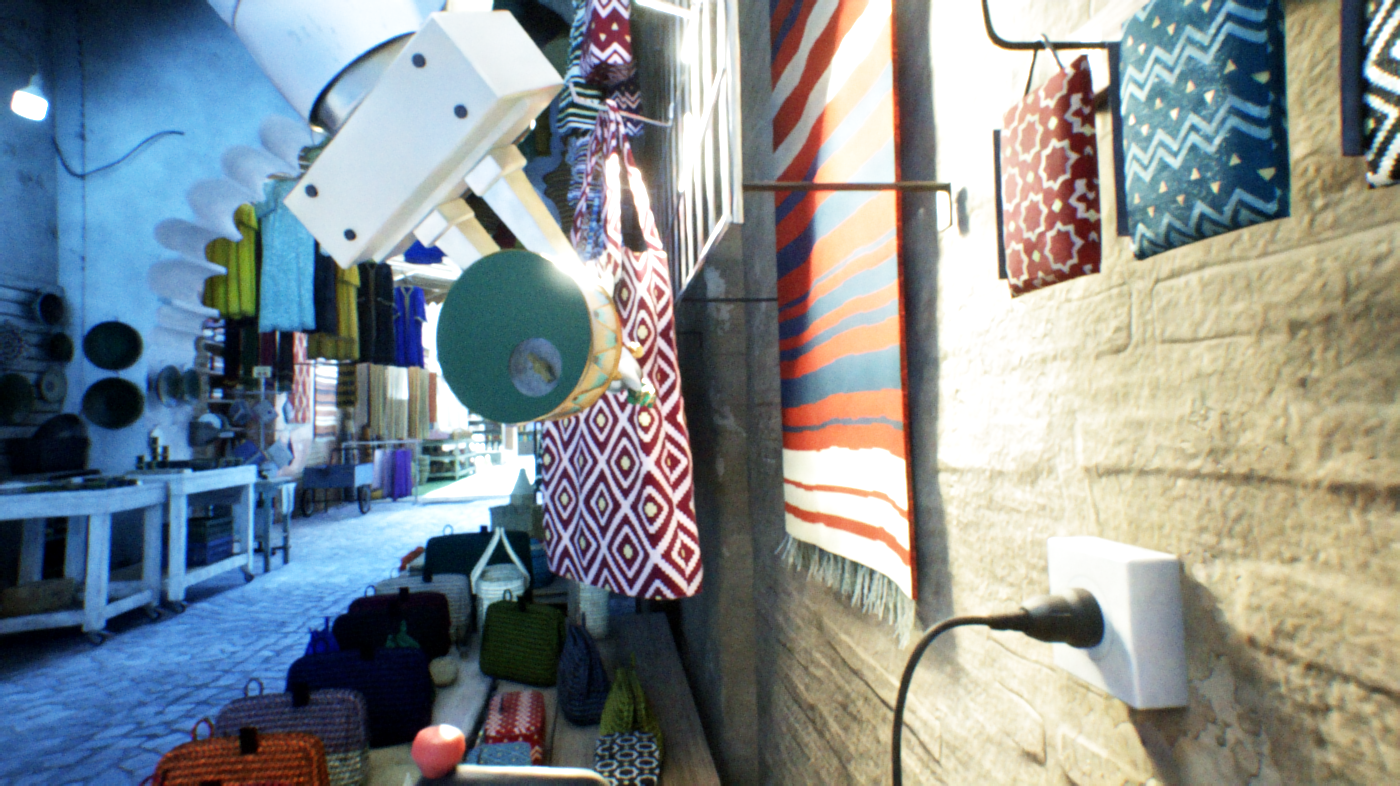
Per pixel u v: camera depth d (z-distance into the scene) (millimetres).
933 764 824
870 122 925
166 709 3333
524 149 5333
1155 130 368
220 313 7205
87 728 3212
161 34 6135
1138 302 505
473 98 351
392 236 418
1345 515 364
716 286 1847
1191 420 454
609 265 1066
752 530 1798
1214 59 336
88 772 2805
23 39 5783
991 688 709
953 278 766
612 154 1100
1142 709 456
